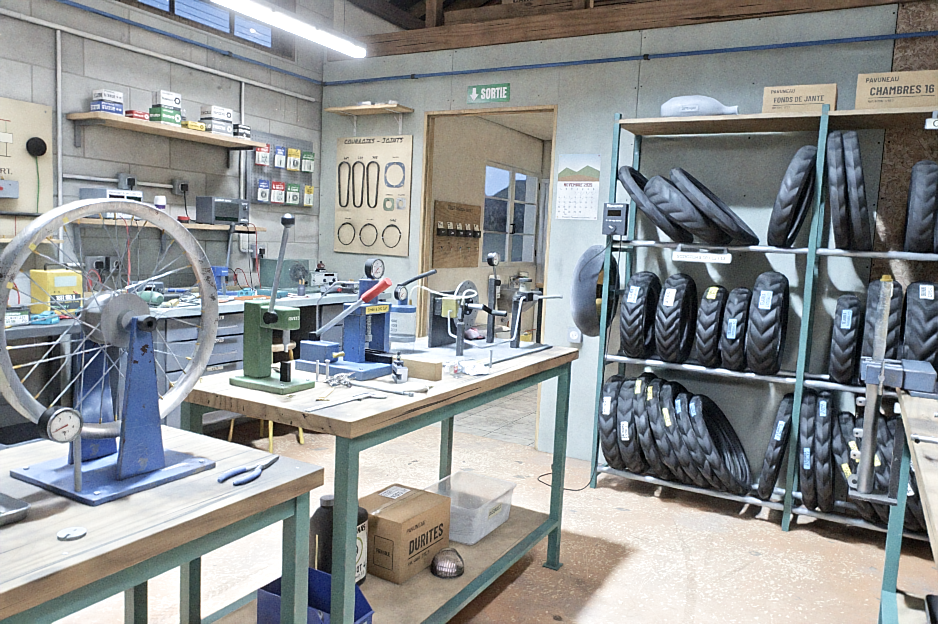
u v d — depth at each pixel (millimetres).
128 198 3490
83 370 1313
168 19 3878
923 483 1236
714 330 3305
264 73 4512
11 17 3185
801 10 3456
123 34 3658
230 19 4360
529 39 4165
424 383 1950
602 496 3604
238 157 4390
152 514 1178
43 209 3365
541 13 4215
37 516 1148
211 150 4207
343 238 4966
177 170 4015
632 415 3506
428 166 4631
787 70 3530
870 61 3354
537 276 8524
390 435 1701
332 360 2031
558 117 4140
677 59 3788
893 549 2289
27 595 943
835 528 3330
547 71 4155
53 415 1166
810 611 2543
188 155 4070
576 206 4119
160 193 3933
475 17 4432
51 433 1164
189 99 4042
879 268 3391
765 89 3235
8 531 1089
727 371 3359
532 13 4243
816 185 3107
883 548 3127
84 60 3492
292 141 4759
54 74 3372
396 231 4740
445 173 6524
